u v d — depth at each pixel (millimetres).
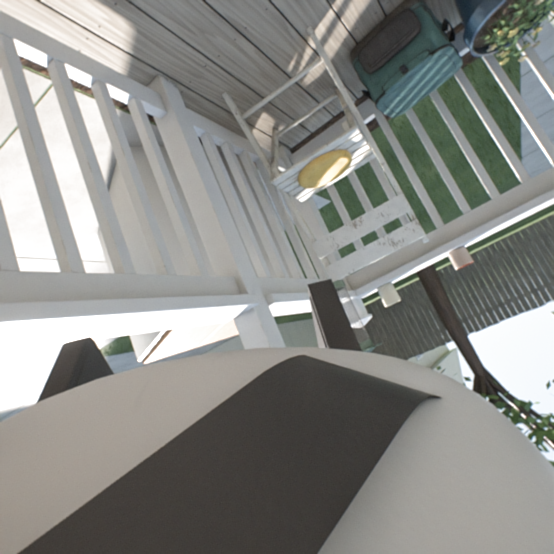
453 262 1854
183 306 1000
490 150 3720
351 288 2104
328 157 1610
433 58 1612
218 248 1370
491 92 2679
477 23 1521
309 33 1607
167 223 1748
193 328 1899
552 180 1690
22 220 2004
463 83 1864
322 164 1628
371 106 2071
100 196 1029
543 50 2483
